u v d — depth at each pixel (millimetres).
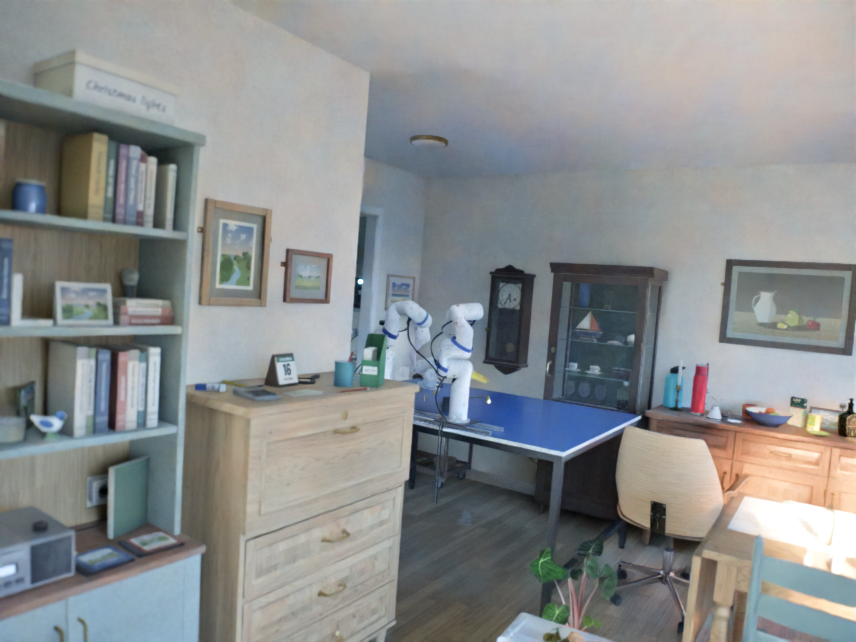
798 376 3863
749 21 2014
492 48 2453
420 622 2869
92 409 1678
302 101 2528
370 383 2430
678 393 4068
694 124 3234
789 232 3891
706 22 2056
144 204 1760
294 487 2061
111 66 1600
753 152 3682
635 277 4044
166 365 1892
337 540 2227
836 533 2254
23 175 1670
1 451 1457
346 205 2804
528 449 2923
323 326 2752
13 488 1717
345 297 2854
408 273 5352
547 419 3564
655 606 3166
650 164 4251
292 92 2479
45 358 1765
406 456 2586
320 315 2730
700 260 4197
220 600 1972
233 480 1930
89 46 1802
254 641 1991
